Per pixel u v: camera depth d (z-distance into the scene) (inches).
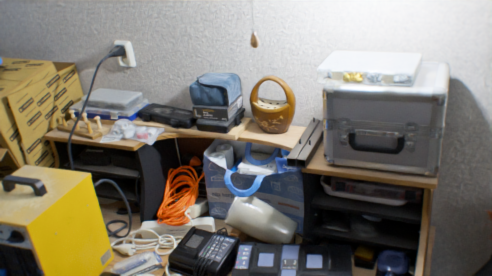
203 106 64.32
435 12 52.96
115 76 74.74
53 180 57.53
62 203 54.40
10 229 51.93
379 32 56.20
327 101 51.25
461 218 63.38
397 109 48.85
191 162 73.10
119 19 69.44
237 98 65.73
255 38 40.60
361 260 58.29
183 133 66.76
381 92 48.66
